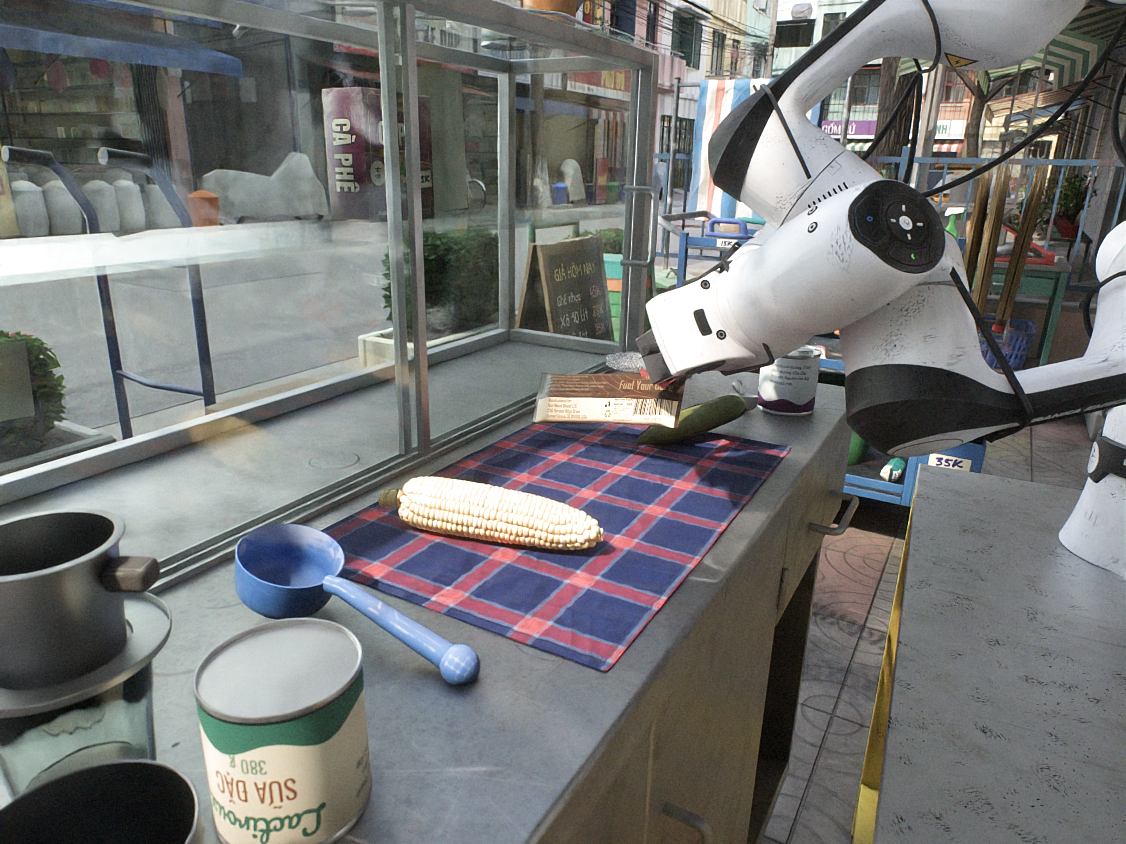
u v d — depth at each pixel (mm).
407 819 373
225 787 340
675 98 4593
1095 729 616
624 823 501
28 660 326
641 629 527
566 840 399
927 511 1004
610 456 837
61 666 333
